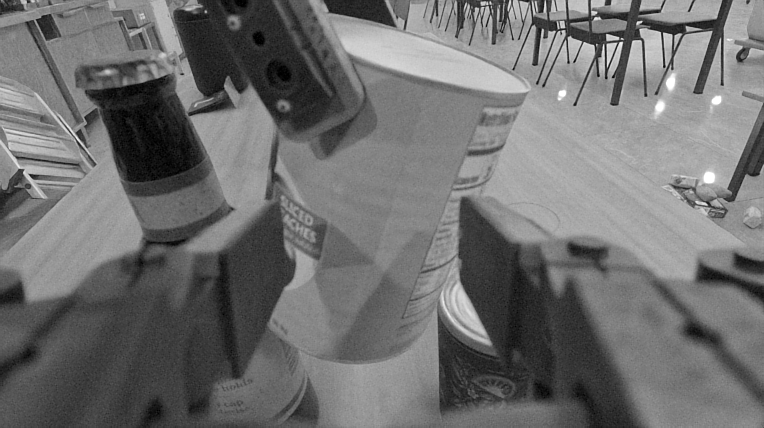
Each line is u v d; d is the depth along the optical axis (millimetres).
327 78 89
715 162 1995
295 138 99
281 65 86
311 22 86
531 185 498
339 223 117
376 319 135
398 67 101
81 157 2122
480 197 93
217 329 60
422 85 96
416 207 114
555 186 492
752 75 3021
